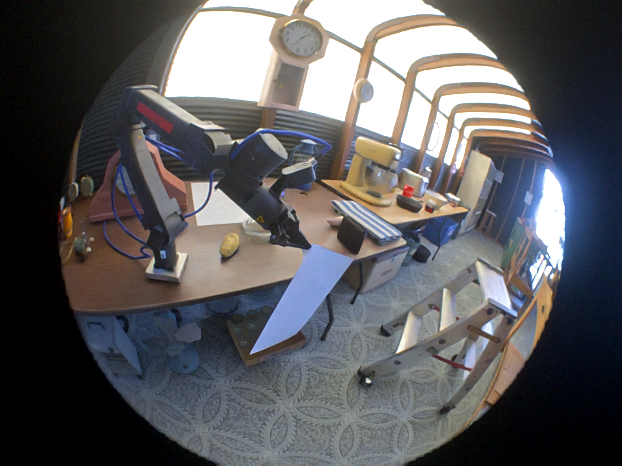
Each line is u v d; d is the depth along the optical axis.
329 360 1.067
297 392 0.855
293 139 1.288
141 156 0.314
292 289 0.434
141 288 0.359
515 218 3.477
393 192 1.605
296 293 0.460
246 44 0.788
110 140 0.633
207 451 0.371
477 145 3.197
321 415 0.752
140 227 0.536
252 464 0.391
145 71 0.557
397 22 0.808
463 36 0.629
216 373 0.831
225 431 0.552
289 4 0.695
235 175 0.293
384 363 0.866
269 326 0.440
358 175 1.319
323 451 0.550
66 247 0.282
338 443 0.601
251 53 0.840
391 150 1.094
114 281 0.334
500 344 0.516
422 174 1.950
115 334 0.496
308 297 0.520
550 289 0.535
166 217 0.357
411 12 0.655
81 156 0.500
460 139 2.589
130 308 0.303
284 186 0.338
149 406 0.457
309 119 1.267
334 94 1.259
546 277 0.654
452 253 2.731
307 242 0.400
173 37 0.513
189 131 0.275
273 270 0.544
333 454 0.532
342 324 1.329
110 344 0.434
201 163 0.283
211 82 0.826
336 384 0.931
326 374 0.981
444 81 1.597
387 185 1.164
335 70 1.150
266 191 0.334
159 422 0.390
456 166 2.842
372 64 1.254
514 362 0.687
